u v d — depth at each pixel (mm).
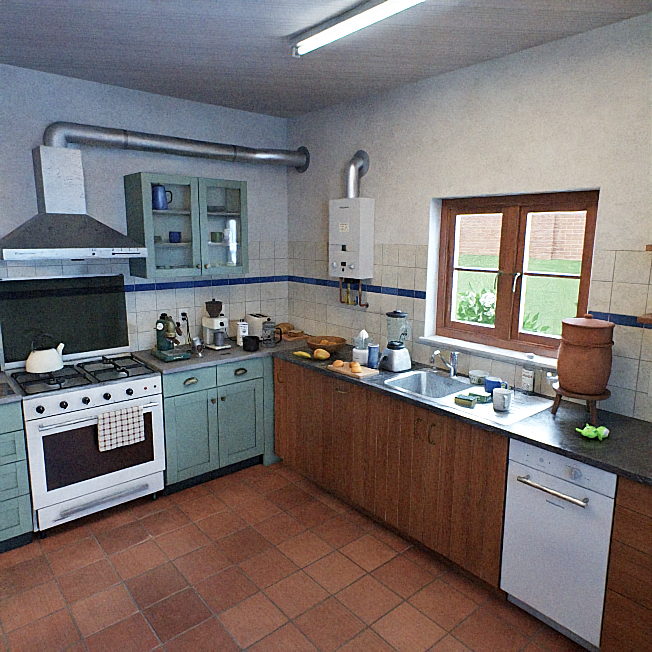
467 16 2205
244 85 3251
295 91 3377
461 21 2257
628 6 2118
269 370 3688
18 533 2748
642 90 2223
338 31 2231
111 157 3345
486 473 2344
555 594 2156
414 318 3353
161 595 2454
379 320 3606
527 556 2237
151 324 3676
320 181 3941
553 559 2144
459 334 3221
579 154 2447
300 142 4080
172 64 2863
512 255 2885
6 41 2564
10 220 3029
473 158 2889
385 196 3435
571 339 2271
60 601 2417
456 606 2395
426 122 3112
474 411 2437
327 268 3989
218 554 2761
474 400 2540
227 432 3535
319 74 3012
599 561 1997
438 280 3303
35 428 2725
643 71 2214
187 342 3881
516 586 2297
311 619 2307
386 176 3409
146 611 2352
